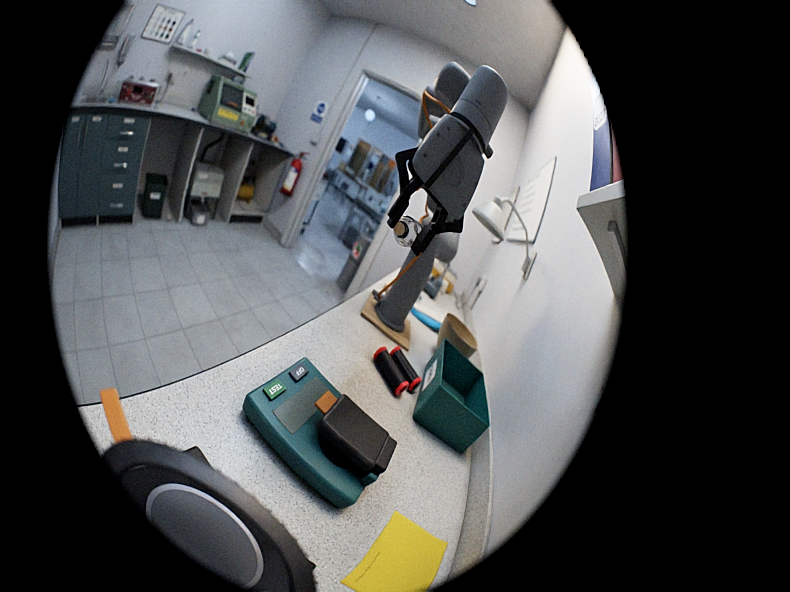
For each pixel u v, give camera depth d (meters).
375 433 0.260
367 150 9.120
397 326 0.721
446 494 0.248
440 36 1.664
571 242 0.338
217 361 1.163
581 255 0.260
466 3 0.917
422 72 1.988
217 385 0.273
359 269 2.446
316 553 0.117
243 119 1.979
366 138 8.844
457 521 0.176
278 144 2.779
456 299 1.706
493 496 0.169
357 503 0.214
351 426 0.255
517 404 0.327
